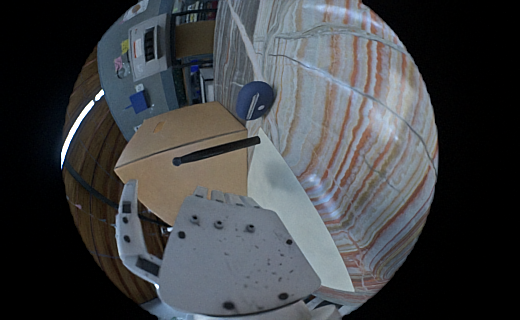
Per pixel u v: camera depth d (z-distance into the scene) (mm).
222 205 84
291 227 182
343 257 72
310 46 66
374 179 52
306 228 142
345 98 62
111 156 2094
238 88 238
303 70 87
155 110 1126
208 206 76
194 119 299
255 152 248
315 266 122
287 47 88
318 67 71
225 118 297
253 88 117
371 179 55
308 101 97
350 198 75
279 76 119
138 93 739
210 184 292
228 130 244
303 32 61
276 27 82
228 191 345
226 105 360
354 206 70
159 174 205
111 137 2225
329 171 96
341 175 83
